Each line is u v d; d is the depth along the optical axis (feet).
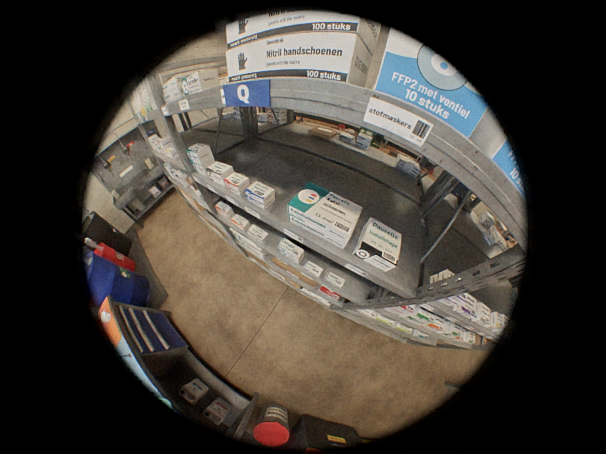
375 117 0.378
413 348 3.793
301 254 2.271
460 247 1.525
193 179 1.995
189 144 2.647
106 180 3.000
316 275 2.349
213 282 4.879
